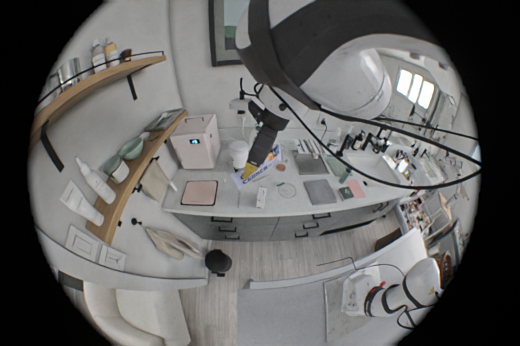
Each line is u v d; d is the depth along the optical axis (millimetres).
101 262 143
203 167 696
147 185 397
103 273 127
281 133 899
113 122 257
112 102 231
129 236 310
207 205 568
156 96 464
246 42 56
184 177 686
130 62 167
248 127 878
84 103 121
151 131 415
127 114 316
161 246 450
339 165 741
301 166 740
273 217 631
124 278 200
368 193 594
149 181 410
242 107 223
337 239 1215
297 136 915
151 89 416
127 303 355
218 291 886
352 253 1064
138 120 382
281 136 918
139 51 254
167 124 423
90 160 181
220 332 555
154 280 345
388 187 610
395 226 1150
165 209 555
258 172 356
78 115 112
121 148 311
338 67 51
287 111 185
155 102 467
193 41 443
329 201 573
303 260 1101
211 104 746
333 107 107
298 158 787
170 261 528
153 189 432
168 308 505
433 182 578
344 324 184
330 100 91
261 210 560
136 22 140
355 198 576
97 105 173
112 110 241
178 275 558
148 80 378
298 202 584
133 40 191
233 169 728
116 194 219
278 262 1107
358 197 579
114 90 223
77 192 105
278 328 241
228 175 698
